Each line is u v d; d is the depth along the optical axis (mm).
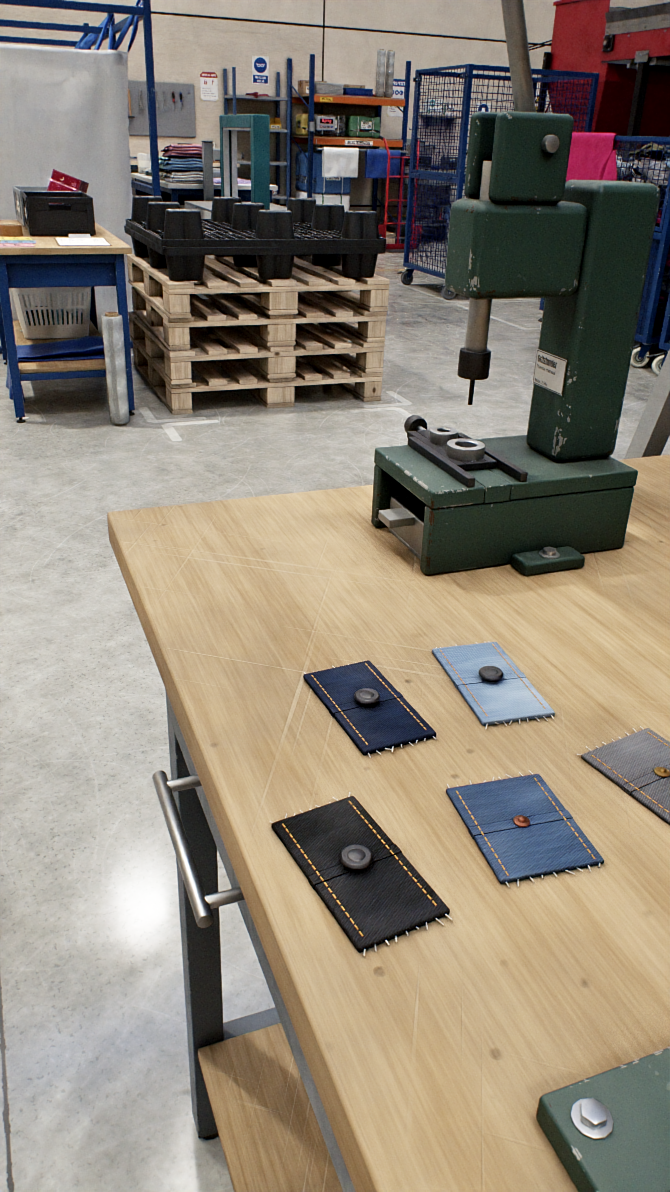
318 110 11270
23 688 2181
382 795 496
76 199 4176
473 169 684
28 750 1966
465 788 499
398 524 770
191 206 5906
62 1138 1215
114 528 815
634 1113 323
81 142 5112
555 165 665
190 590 709
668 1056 344
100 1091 1276
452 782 508
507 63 11858
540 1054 358
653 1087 332
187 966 1064
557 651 644
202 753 527
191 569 743
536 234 684
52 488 3390
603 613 699
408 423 854
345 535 818
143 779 1891
